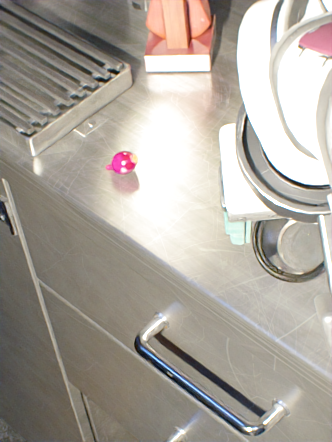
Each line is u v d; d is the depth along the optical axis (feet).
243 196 1.527
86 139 2.931
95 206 2.752
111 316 3.289
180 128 2.910
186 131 2.899
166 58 3.039
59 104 2.946
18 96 3.080
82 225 2.820
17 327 4.152
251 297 2.484
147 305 3.015
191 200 2.721
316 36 0.907
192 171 2.791
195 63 3.038
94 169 2.846
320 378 2.335
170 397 3.339
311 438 2.737
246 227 1.854
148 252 2.624
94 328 3.477
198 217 2.678
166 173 2.799
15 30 3.299
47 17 3.340
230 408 2.757
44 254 3.399
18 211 3.334
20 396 4.809
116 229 2.689
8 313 4.125
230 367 2.846
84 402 4.331
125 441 4.720
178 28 2.990
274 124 1.146
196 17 3.007
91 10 3.334
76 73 2.994
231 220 1.632
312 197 1.422
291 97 0.922
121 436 4.668
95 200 2.767
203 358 2.947
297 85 0.881
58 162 2.883
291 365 2.403
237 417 2.732
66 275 3.365
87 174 2.836
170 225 2.672
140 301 3.035
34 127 2.978
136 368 3.410
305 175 1.360
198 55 3.015
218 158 2.811
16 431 5.324
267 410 2.837
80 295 3.382
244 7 3.239
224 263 2.564
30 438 5.184
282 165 1.359
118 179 2.808
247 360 2.737
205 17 3.002
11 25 3.320
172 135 2.895
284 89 0.970
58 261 3.341
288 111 0.980
